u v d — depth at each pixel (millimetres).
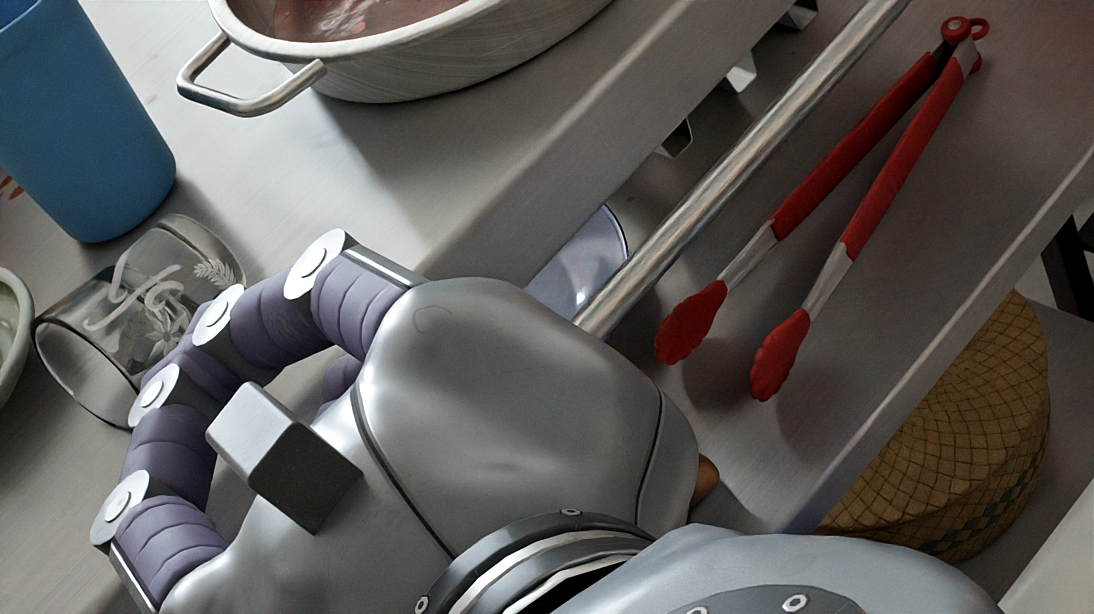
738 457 847
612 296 566
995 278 861
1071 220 1449
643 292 571
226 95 625
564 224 621
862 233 891
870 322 870
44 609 549
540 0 616
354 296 393
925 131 922
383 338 353
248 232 638
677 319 892
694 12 631
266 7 710
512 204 602
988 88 946
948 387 1141
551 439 331
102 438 594
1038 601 557
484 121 625
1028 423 1110
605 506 323
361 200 624
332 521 320
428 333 347
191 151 690
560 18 626
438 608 296
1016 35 964
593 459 330
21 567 566
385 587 311
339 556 316
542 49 633
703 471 830
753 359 885
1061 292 1499
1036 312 1285
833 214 930
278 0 719
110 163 644
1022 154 903
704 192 580
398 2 681
